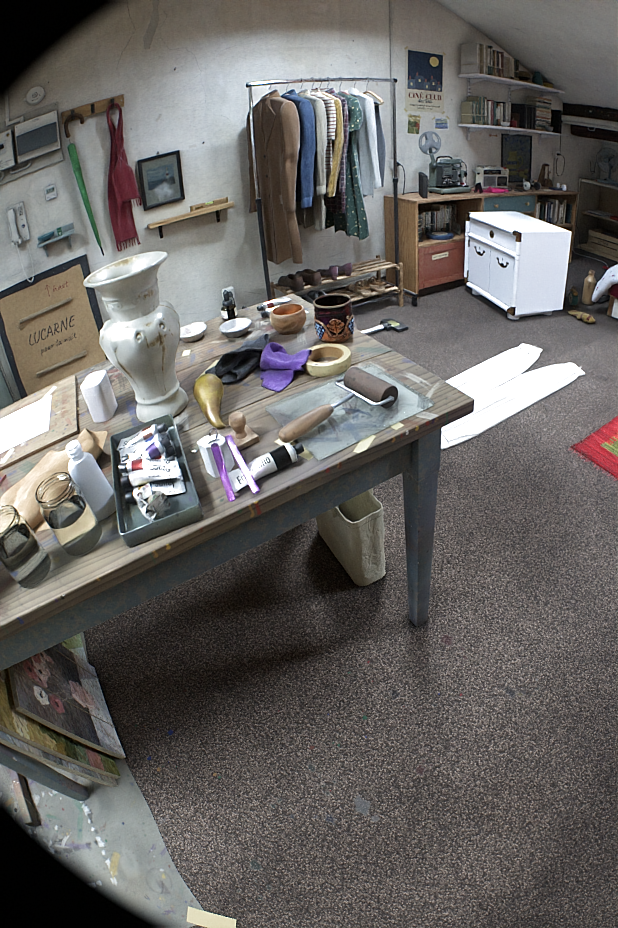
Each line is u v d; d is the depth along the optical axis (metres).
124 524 0.618
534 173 3.774
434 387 0.899
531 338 2.778
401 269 2.999
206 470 0.719
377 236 3.216
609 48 2.170
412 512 1.023
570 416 2.134
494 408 2.151
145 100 1.759
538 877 0.722
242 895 0.673
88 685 1.014
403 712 1.109
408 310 3.109
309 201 2.273
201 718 1.059
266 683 1.164
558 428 2.062
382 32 2.270
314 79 2.030
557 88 3.210
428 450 0.916
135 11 1.355
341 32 2.134
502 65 2.709
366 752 1.018
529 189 3.461
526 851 0.784
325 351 0.996
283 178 2.161
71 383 0.959
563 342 2.746
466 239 3.142
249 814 0.858
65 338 2.138
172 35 1.592
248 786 0.920
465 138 3.159
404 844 0.819
